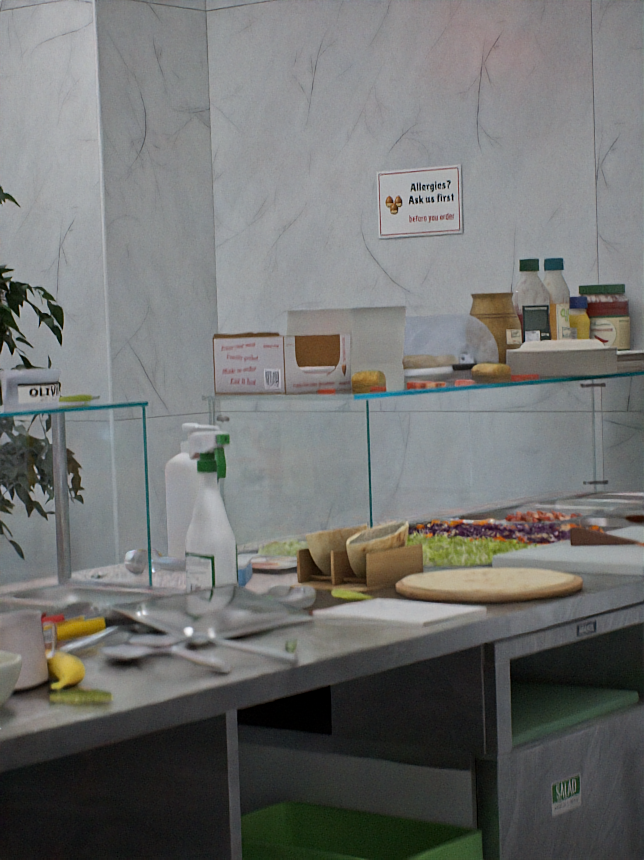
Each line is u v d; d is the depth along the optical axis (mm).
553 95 4866
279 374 3640
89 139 5223
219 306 5556
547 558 3390
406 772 3027
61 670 2437
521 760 2976
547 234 4902
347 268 5279
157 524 5381
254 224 5461
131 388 5298
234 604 2877
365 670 2651
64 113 5271
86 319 5272
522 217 4942
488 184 4996
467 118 5021
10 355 5455
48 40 5289
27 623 2414
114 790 2576
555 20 4849
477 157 5010
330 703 3371
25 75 5350
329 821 3097
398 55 5136
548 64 4869
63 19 5251
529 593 3035
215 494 3047
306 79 5321
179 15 5433
